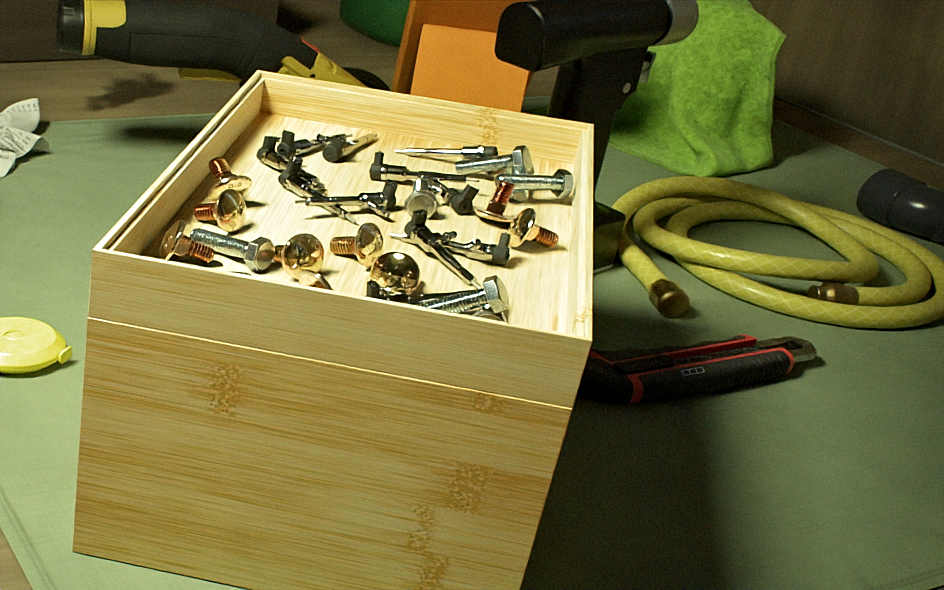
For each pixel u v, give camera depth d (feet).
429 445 1.536
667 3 2.507
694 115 3.455
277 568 1.671
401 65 3.294
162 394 1.579
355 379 1.514
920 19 3.893
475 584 1.619
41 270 2.486
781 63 4.360
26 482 1.860
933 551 1.952
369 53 4.183
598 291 2.680
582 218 1.792
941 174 3.677
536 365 1.460
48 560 1.708
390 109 2.207
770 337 2.570
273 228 1.799
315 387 1.530
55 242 2.608
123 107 3.427
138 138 3.212
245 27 2.831
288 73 2.902
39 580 1.670
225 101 3.568
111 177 2.958
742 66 3.406
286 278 1.657
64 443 1.961
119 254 1.501
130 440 1.621
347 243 1.717
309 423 1.556
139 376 1.573
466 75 3.118
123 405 1.598
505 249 1.752
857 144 3.855
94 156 3.067
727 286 2.714
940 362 2.551
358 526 1.613
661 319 2.590
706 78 3.430
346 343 1.496
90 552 1.721
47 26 3.662
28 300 2.368
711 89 3.431
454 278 1.713
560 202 2.014
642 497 1.999
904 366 2.517
